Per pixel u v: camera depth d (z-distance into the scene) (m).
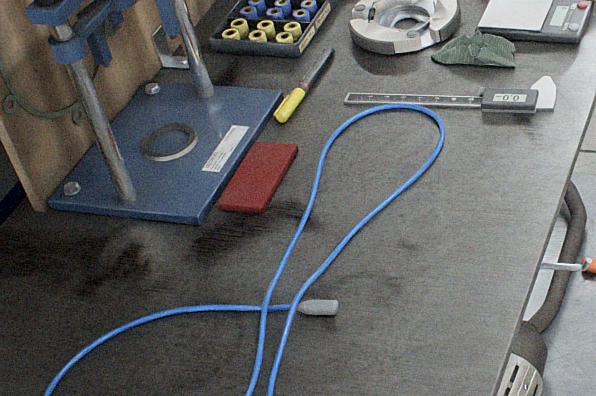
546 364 1.840
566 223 2.083
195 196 1.188
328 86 1.334
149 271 1.127
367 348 1.023
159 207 1.180
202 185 1.200
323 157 1.228
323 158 1.227
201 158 1.235
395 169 1.208
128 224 1.184
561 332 1.888
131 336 1.063
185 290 1.102
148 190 1.203
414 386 0.985
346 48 1.390
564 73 1.307
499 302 1.049
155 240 1.161
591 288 1.955
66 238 1.177
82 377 1.031
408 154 1.225
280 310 1.063
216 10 1.487
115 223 1.187
